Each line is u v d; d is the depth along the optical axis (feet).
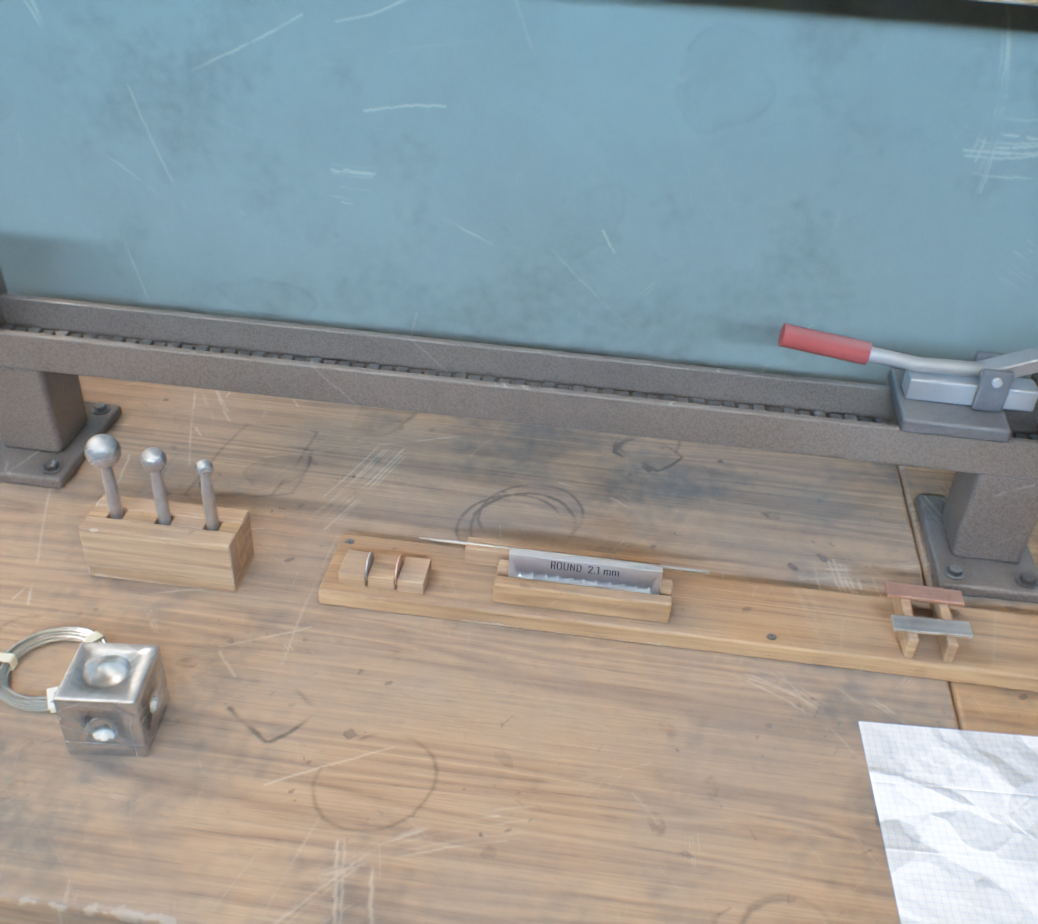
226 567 2.903
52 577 2.972
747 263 3.368
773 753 2.604
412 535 3.189
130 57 3.236
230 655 2.773
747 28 2.980
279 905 2.226
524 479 3.436
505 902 2.256
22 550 3.054
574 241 3.396
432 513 3.276
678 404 2.966
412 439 3.583
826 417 2.953
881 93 3.034
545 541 3.196
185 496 3.284
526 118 3.195
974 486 3.026
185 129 3.343
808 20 2.950
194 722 2.595
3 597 2.901
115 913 2.199
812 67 3.017
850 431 2.941
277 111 3.275
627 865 2.340
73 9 3.176
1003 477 2.987
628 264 3.418
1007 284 3.304
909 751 2.626
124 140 3.388
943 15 2.902
